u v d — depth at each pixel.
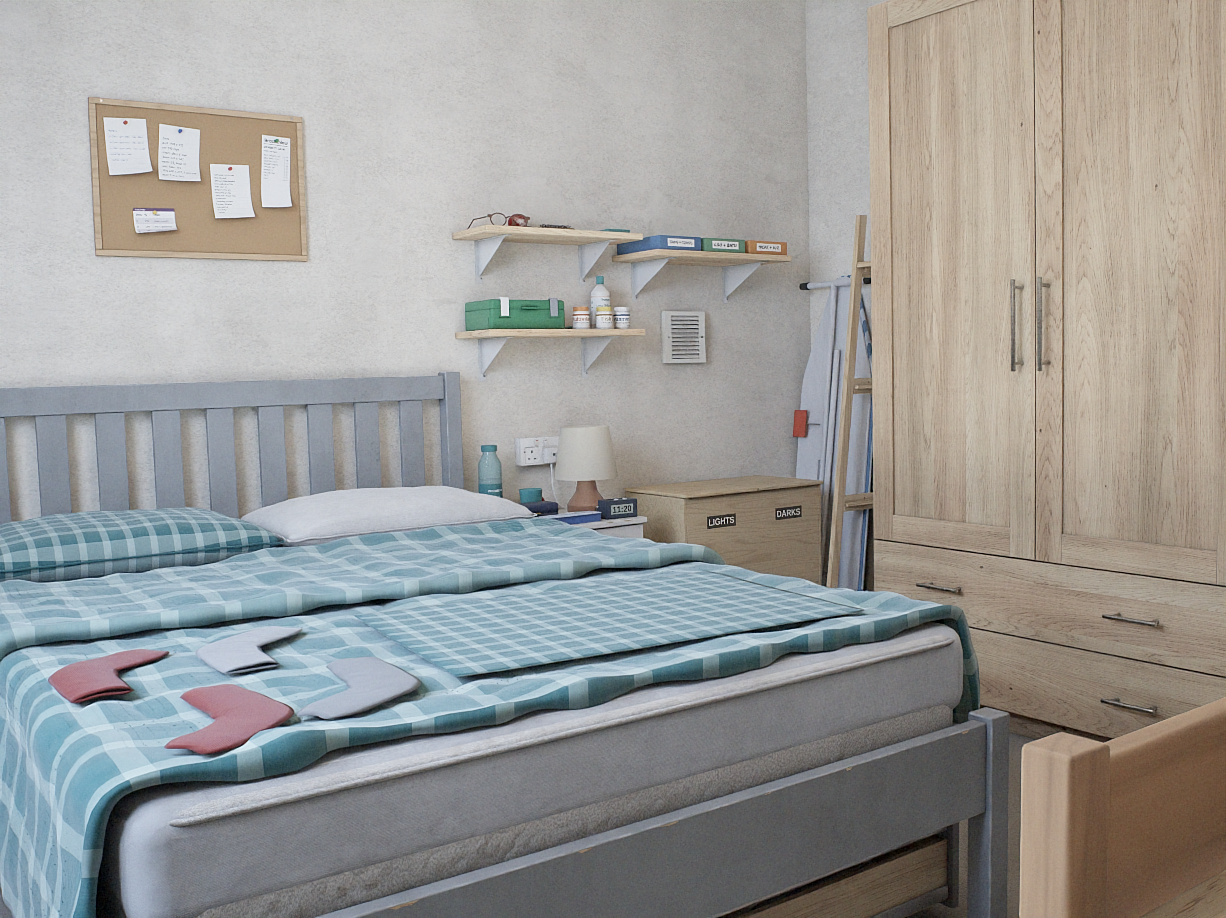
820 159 4.313
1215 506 2.560
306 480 3.306
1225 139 2.476
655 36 3.931
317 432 3.266
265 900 1.277
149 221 3.011
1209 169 2.517
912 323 3.231
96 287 2.956
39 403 2.841
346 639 1.889
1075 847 0.514
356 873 1.339
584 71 3.774
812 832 1.712
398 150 3.416
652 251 3.689
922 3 3.112
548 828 1.490
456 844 1.413
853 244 4.209
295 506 2.954
